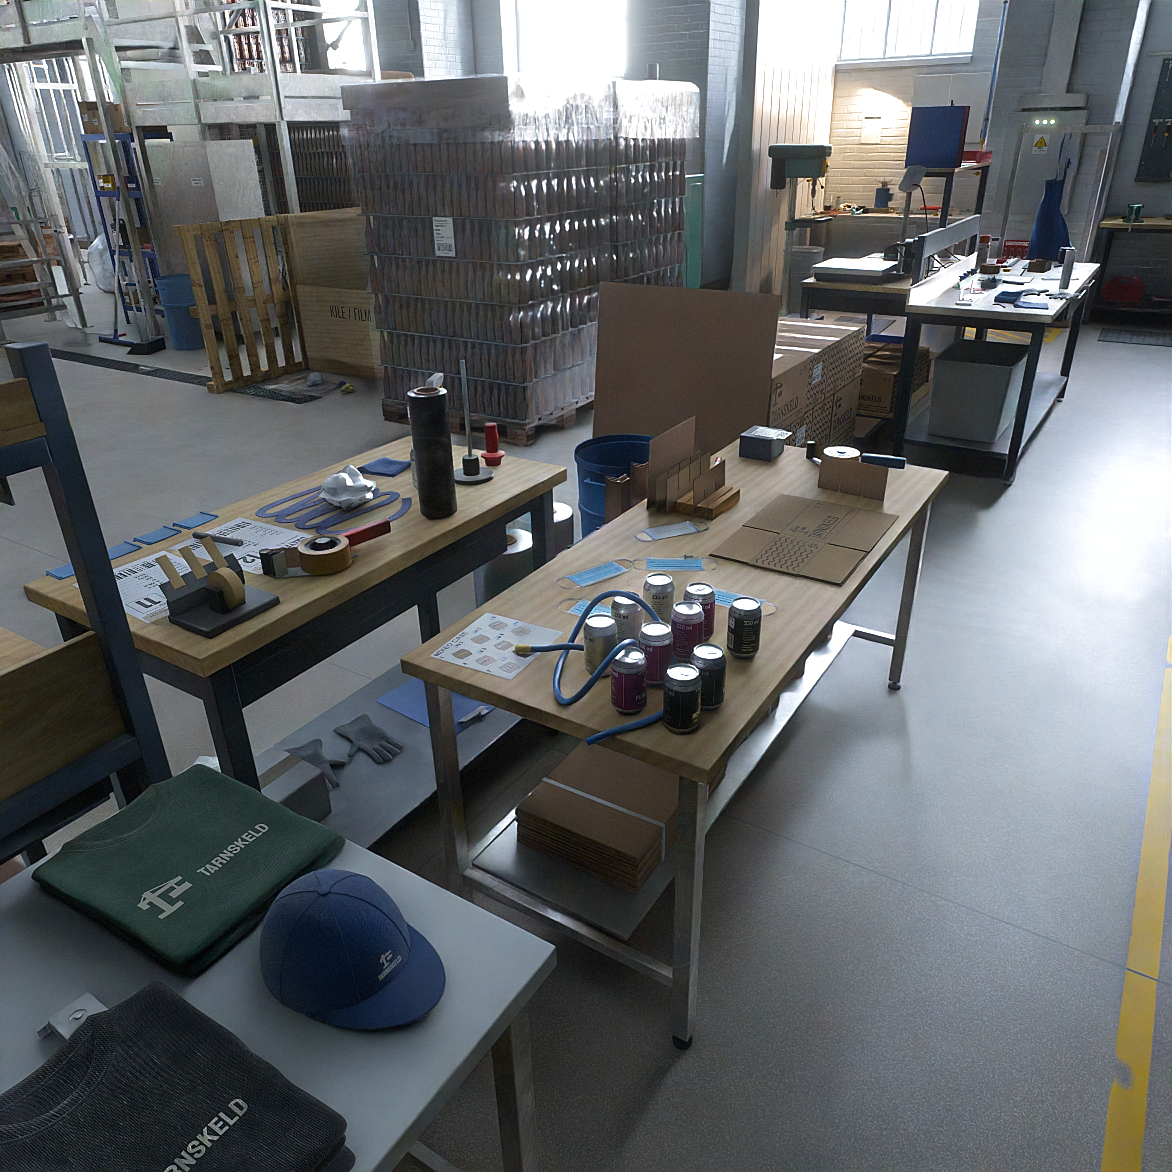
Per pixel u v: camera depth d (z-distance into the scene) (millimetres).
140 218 10220
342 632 2038
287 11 7779
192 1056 972
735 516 2490
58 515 1316
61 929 1208
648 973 1879
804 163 8281
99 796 1567
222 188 7915
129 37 7940
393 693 2816
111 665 1420
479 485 2407
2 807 1326
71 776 1394
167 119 7556
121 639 1412
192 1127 903
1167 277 8638
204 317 6651
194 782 1422
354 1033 1059
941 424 4986
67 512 1297
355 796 2386
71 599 1857
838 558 2219
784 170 8440
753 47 7873
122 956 1166
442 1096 1004
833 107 9621
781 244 9324
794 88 8711
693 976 1819
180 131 9240
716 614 1992
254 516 2242
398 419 6067
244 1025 1072
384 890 1175
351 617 2052
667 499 2465
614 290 3697
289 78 6882
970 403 4854
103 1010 1076
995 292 4938
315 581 1908
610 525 2452
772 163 8450
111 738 1466
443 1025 1066
